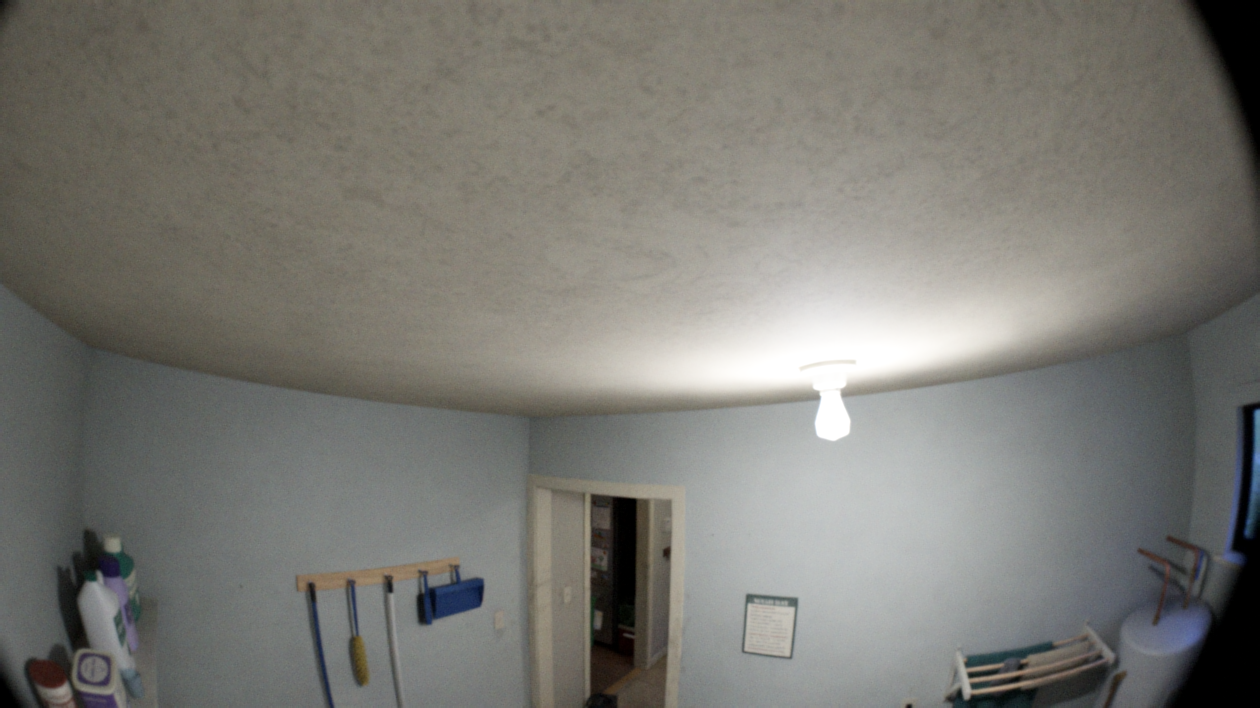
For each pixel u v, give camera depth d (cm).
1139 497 48.0
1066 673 35.8
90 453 61.3
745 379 85.5
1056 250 19.3
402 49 10.6
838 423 63.5
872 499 127.4
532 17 10.0
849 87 11.6
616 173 18.2
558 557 244.3
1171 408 42.6
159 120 9.6
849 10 8.5
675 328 44.9
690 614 159.2
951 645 87.9
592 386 95.2
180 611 73.9
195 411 101.8
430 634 160.9
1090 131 8.0
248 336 49.7
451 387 102.5
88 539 51.0
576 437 221.0
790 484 149.1
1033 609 69.8
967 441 108.8
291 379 102.8
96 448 64.0
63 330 44.3
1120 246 15.2
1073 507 71.6
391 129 14.4
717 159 16.9
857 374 82.7
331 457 145.9
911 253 24.0
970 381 112.3
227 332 47.3
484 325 44.0
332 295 33.6
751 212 21.1
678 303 36.6
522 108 14.0
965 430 110.2
